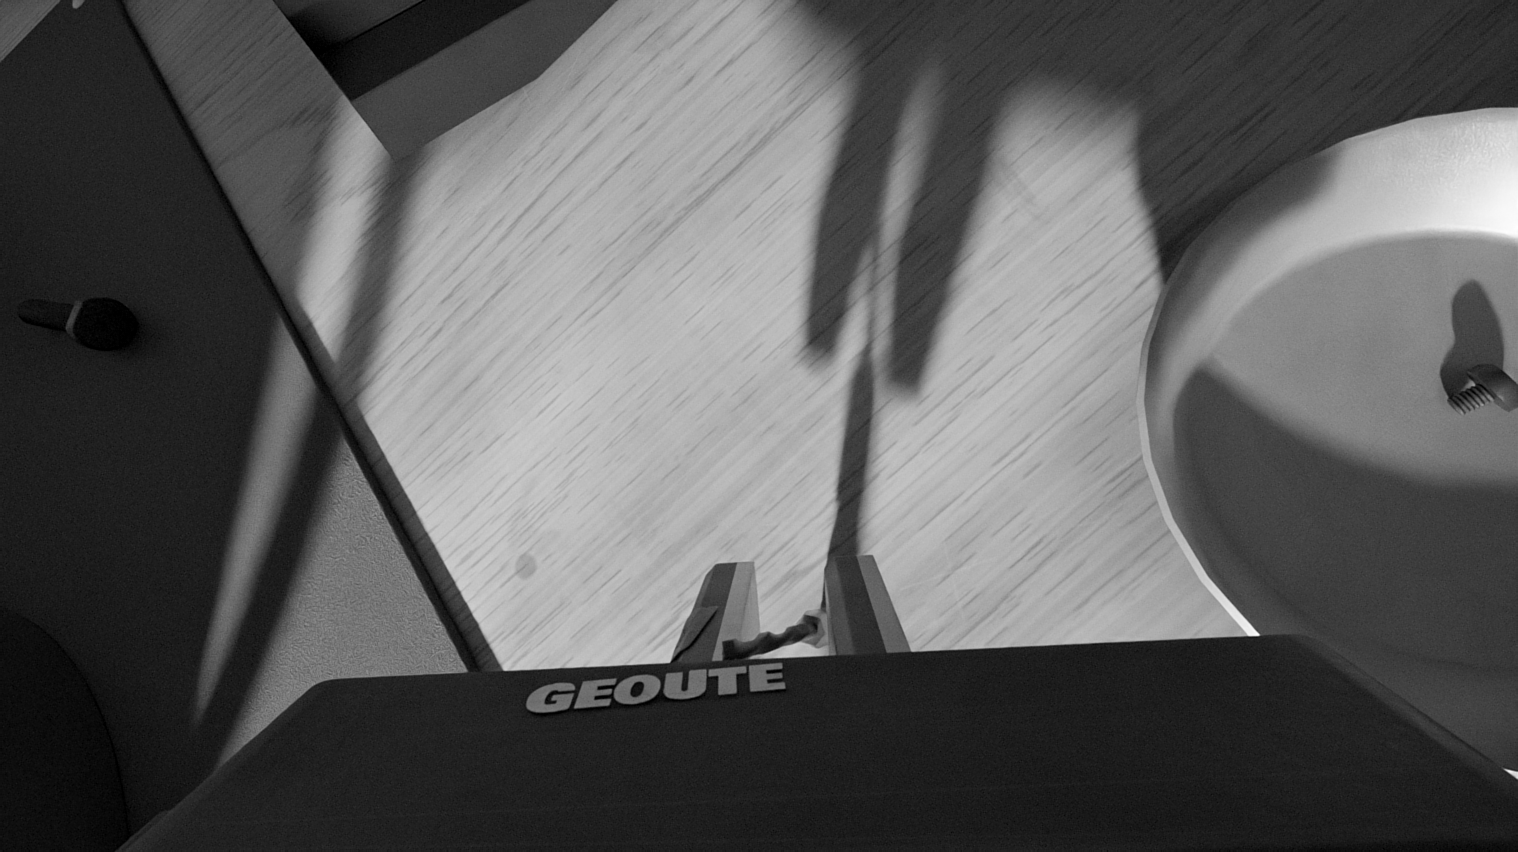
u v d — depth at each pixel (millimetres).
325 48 198
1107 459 146
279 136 250
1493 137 118
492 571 182
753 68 196
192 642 201
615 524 175
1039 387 153
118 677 206
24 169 286
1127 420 147
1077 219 160
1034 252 161
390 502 197
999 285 161
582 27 216
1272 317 136
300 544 198
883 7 189
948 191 171
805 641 129
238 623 197
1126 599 139
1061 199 162
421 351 207
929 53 181
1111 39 168
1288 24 156
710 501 169
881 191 176
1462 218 128
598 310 192
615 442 181
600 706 57
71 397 243
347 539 193
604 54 214
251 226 243
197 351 229
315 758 53
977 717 52
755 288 180
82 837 181
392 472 199
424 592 182
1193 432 134
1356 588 122
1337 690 52
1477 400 119
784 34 196
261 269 233
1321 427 129
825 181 181
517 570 180
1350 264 134
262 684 190
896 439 160
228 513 208
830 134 184
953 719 52
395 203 225
